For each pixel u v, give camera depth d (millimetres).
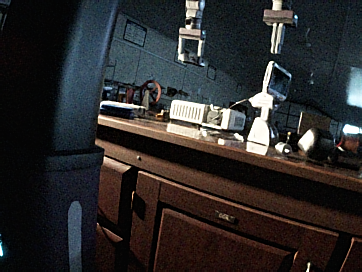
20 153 190
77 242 240
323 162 582
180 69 7810
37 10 209
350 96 8693
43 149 208
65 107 214
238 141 713
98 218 804
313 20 3563
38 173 195
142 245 678
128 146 707
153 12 4923
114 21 240
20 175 196
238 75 11020
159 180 638
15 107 228
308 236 453
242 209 529
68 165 214
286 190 492
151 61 6503
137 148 690
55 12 190
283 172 478
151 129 643
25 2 232
